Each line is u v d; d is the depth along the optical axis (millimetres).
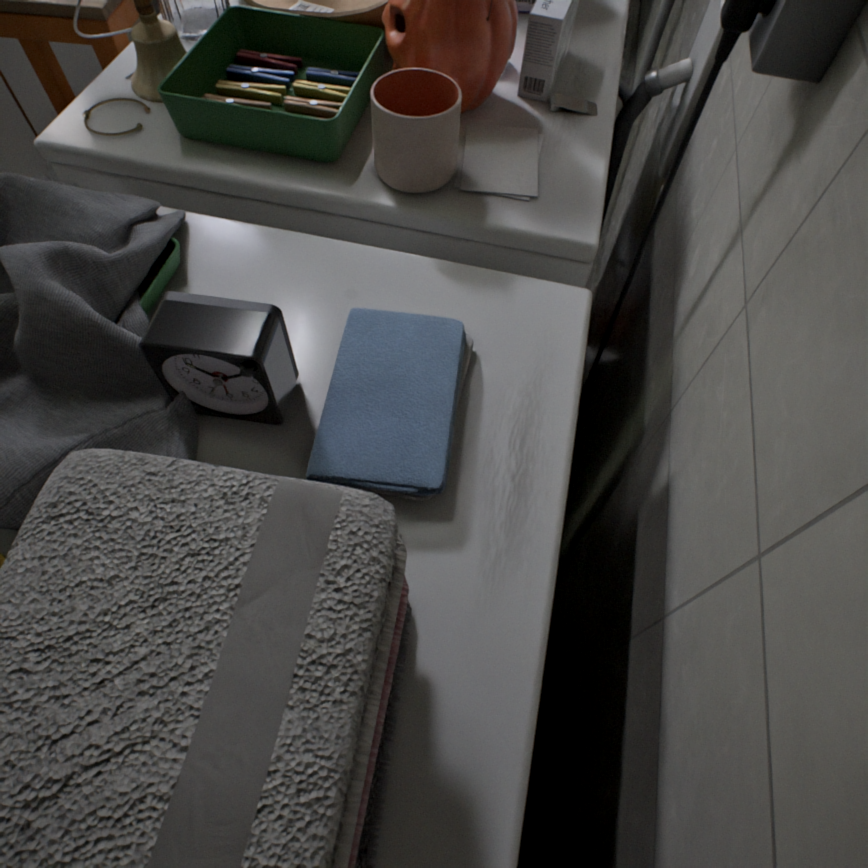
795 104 424
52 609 221
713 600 383
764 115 483
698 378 507
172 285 491
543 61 617
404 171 535
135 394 428
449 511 397
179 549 233
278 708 208
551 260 560
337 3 739
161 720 204
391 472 385
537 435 430
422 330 447
